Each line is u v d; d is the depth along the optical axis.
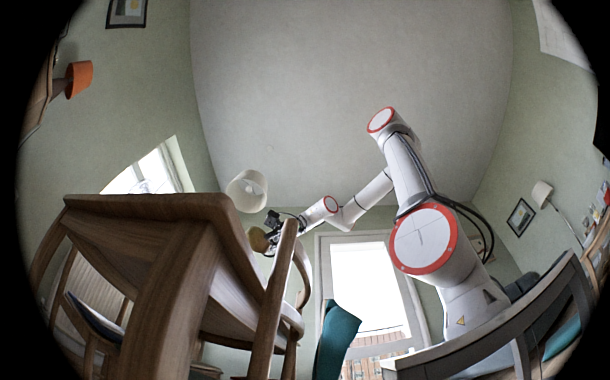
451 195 2.666
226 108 1.836
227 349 1.099
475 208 2.598
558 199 0.861
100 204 0.210
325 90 1.775
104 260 0.378
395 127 0.464
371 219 2.493
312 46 1.486
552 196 0.972
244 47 1.441
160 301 0.122
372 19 1.277
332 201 0.730
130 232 0.198
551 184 0.989
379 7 1.178
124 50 0.532
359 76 1.677
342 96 1.815
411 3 1.085
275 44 1.455
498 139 1.967
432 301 1.446
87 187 0.511
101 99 0.509
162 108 1.195
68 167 0.339
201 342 0.886
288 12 1.241
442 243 0.203
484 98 1.648
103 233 0.182
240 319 0.287
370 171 2.385
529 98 1.121
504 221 1.904
